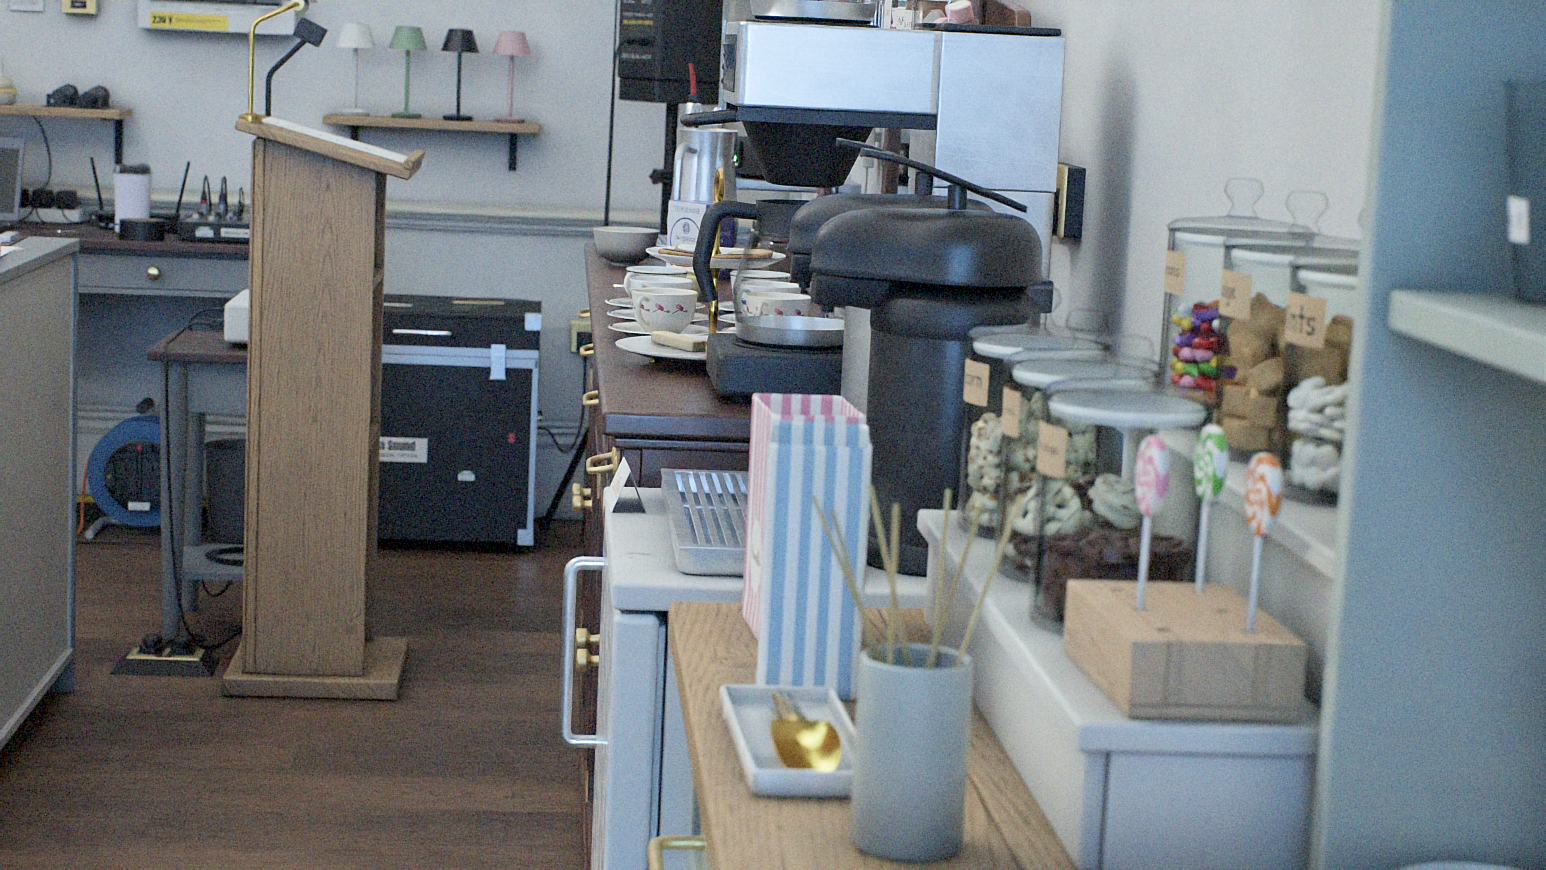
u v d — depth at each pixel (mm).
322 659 5058
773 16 2802
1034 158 2788
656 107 6901
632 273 3648
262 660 5049
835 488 1695
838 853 1391
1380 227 1277
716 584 2233
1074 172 3060
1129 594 1475
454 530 6496
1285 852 1380
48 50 6754
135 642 5422
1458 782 1324
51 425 4746
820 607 1707
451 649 5496
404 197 6885
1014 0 3587
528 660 5433
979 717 1691
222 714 4896
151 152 6814
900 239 2280
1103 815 1378
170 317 6884
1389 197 1275
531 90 6868
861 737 1388
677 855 2263
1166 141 2660
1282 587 1525
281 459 4992
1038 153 2788
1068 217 3067
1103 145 2967
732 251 3161
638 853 2260
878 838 1383
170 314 6883
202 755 4618
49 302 4685
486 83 6856
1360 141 2017
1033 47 2770
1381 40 1273
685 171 4419
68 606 4974
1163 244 2657
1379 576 1304
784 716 1580
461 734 4839
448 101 6855
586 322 6965
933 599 1924
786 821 1444
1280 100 2245
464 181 6891
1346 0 2066
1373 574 1304
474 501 6489
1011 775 1558
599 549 3775
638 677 2236
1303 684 1375
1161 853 1374
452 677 5260
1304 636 1478
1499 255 1284
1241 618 1424
